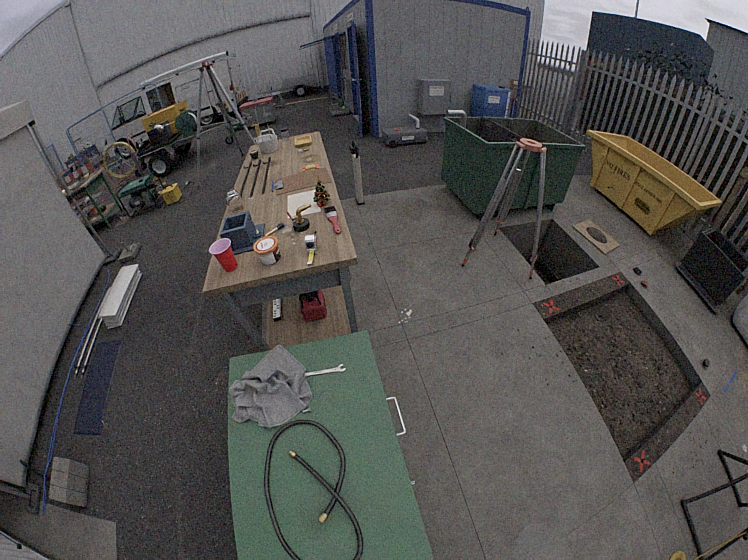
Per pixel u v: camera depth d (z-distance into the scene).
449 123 2.431
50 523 0.656
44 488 0.818
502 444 1.271
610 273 2.059
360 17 3.227
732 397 0.974
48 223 1.639
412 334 1.812
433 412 1.446
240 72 7.258
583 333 1.813
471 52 3.571
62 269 1.830
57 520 0.700
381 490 0.708
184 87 5.857
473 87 3.940
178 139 4.270
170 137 4.229
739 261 1.384
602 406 1.407
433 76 3.838
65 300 1.831
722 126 1.407
